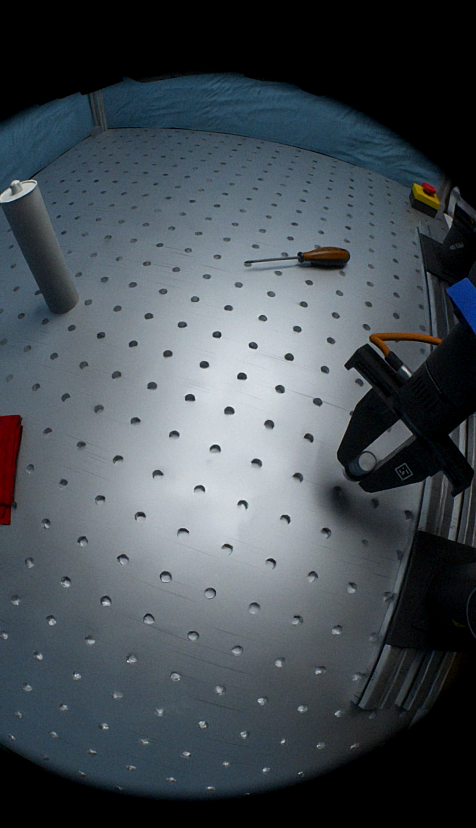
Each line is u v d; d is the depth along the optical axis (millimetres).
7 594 364
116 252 554
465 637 276
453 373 201
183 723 307
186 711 313
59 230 592
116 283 525
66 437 434
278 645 339
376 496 394
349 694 308
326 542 378
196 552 381
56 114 625
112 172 675
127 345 480
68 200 636
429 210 605
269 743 291
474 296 167
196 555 380
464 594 235
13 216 329
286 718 303
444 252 464
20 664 332
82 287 526
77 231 585
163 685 326
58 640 345
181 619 355
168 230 571
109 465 420
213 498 402
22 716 303
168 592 366
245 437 427
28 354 483
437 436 235
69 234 584
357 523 384
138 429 435
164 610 359
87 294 519
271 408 439
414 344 473
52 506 403
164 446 426
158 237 564
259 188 625
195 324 489
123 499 405
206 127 757
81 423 440
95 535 390
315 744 284
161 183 640
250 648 340
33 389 467
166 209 598
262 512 394
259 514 394
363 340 475
